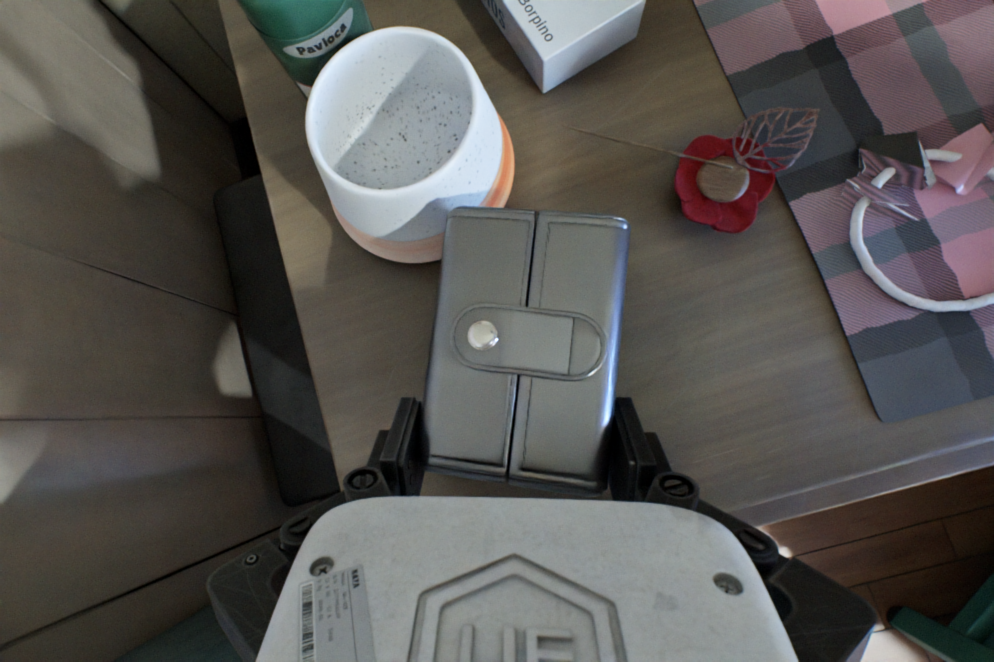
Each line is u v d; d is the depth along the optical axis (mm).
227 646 346
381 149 270
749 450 230
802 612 122
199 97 944
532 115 266
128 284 598
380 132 270
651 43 261
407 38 213
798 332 233
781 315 235
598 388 176
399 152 268
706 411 234
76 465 459
